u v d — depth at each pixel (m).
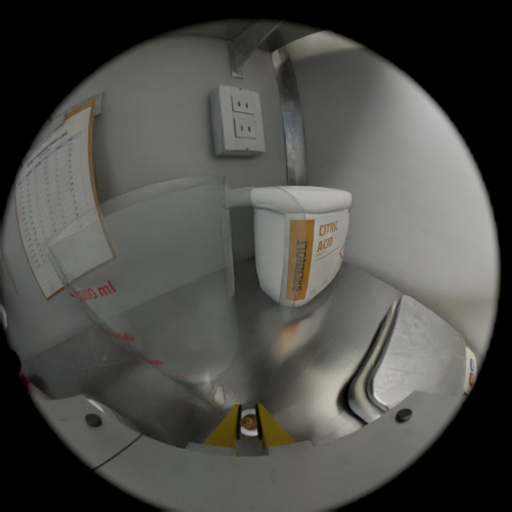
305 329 0.148
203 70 0.074
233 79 0.106
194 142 0.150
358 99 0.078
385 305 0.149
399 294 0.158
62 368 0.065
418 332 0.072
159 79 0.056
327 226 0.123
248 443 0.061
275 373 0.112
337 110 0.121
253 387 0.103
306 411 0.078
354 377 0.085
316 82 0.100
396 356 0.067
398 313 0.099
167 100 0.090
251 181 0.229
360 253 0.226
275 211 0.120
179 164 0.156
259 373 0.114
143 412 0.072
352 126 0.124
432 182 0.064
